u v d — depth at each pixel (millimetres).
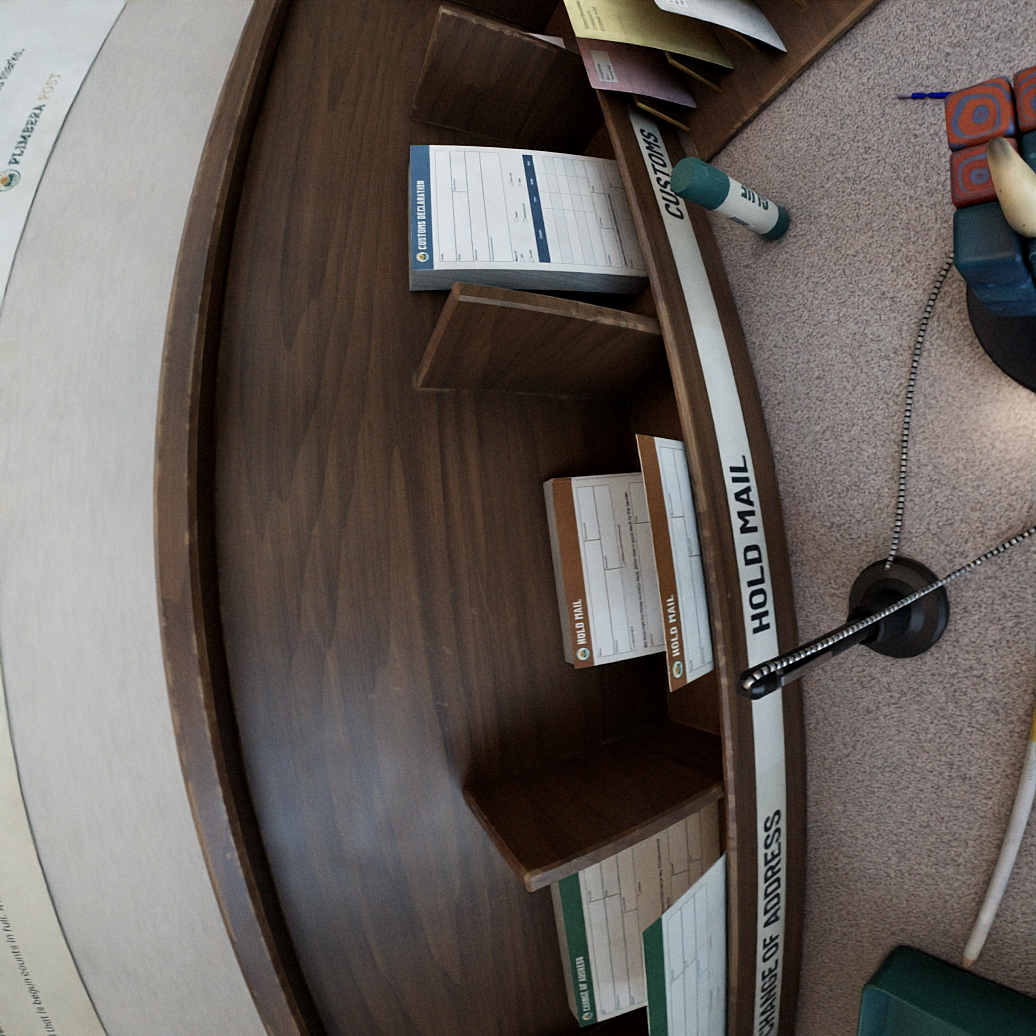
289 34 286
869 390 221
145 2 229
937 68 138
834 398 242
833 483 249
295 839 227
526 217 314
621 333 263
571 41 389
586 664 315
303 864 226
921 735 198
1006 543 159
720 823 306
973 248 86
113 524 216
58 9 187
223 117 223
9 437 187
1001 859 143
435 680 285
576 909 276
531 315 232
